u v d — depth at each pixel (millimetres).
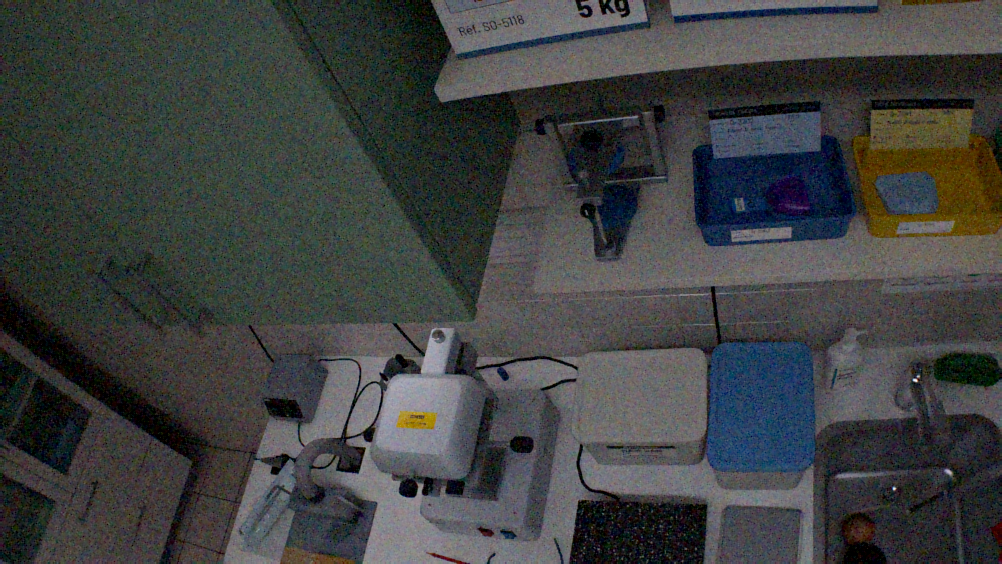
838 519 1211
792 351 1113
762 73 766
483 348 1505
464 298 715
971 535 1040
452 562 1254
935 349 1156
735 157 805
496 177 822
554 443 1331
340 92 503
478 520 1175
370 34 544
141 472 2396
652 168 874
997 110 689
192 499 2689
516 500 1176
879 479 1224
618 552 1072
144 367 2163
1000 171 669
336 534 1361
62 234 760
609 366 1228
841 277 706
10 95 534
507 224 1056
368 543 1338
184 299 841
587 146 757
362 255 667
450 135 696
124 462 2316
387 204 589
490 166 804
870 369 1191
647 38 535
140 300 878
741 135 790
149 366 2138
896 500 1182
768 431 1043
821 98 773
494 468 1217
